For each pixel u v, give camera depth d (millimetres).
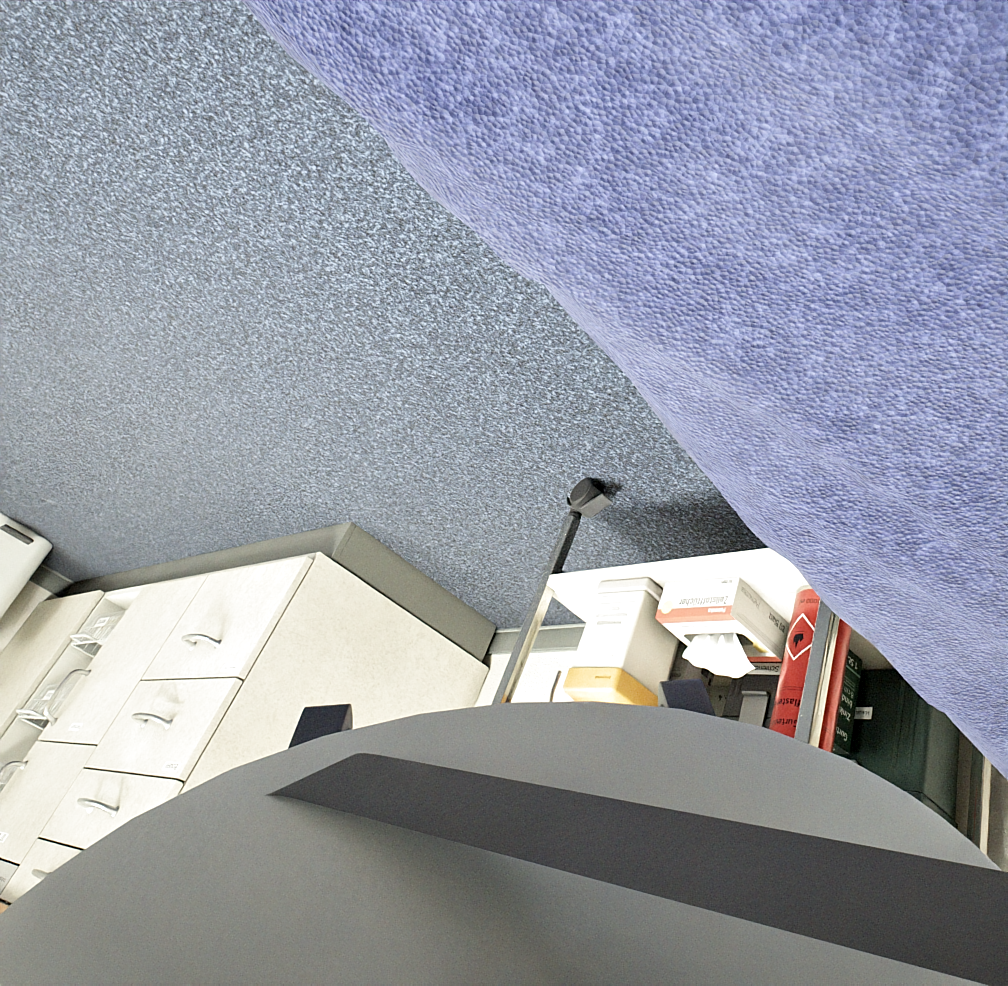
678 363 326
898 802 58
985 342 284
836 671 1263
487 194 294
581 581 1567
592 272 307
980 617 392
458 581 2298
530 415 1649
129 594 2812
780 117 248
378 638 2187
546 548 2018
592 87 257
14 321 1983
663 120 258
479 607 2382
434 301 1488
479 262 1384
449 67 265
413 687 2217
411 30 260
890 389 311
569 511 1727
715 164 264
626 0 236
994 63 214
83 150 1473
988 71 215
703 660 1424
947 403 309
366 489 2071
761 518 401
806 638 1287
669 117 257
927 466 330
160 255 1627
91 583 3222
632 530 1845
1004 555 355
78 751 2195
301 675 2034
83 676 2508
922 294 277
